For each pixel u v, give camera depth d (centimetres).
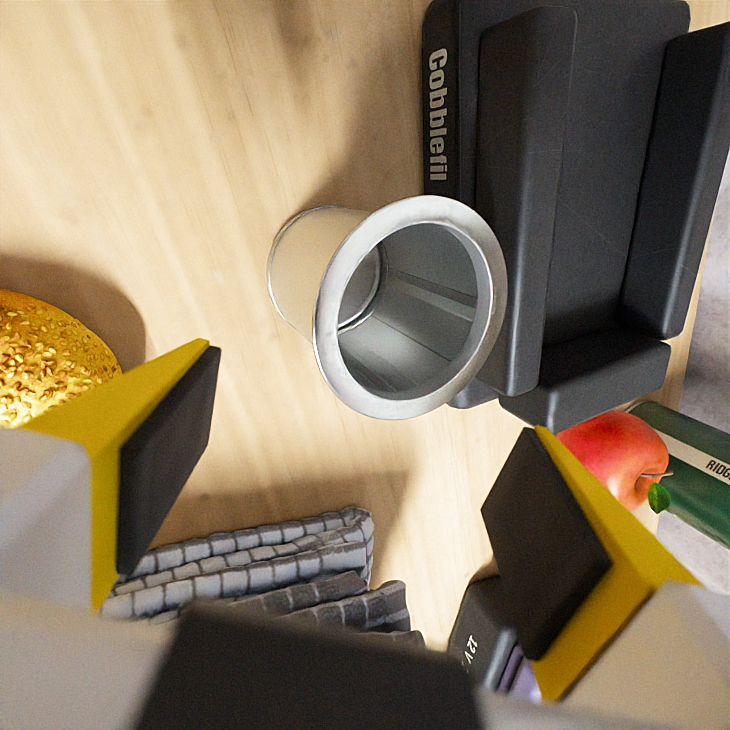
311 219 14.3
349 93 15.2
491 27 12.9
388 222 10.0
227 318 16.1
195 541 18.4
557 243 18.1
